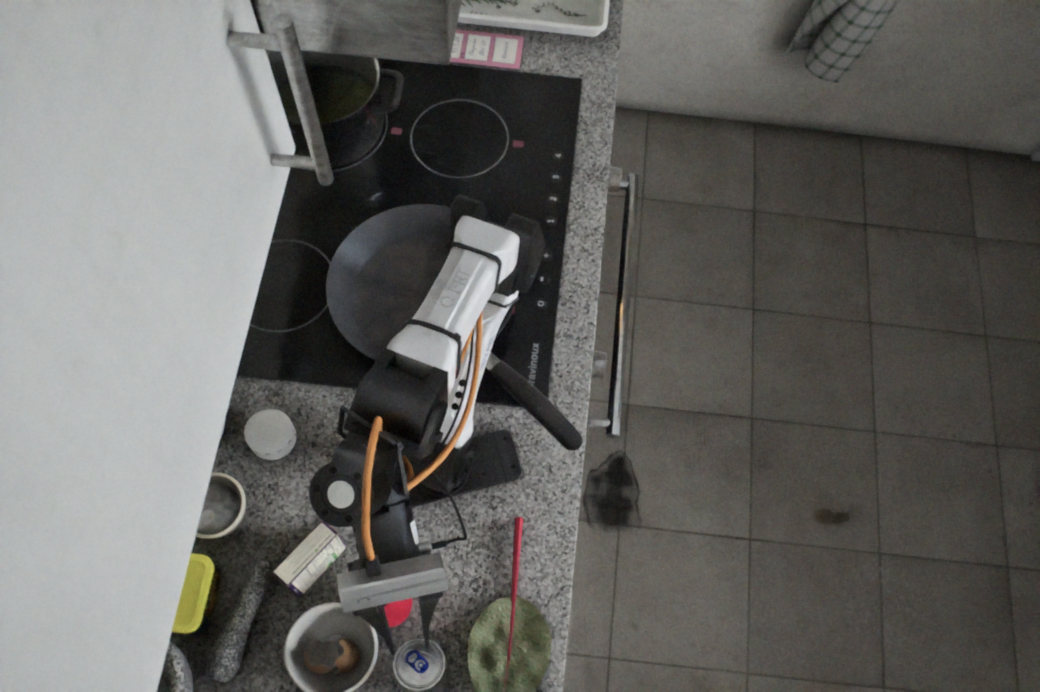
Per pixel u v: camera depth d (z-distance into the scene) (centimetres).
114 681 52.4
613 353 151.9
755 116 260.6
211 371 62.8
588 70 152.4
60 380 42.8
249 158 65.4
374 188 141.0
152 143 49.6
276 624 115.3
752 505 217.6
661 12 229.5
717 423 225.7
